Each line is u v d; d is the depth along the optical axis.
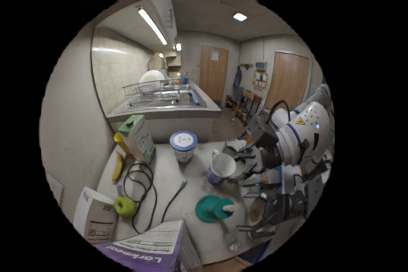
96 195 0.095
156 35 0.344
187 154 0.280
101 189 0.176
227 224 0.135
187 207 0.199
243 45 1.181
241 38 0.969
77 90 0.098
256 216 0.120
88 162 0.176
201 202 0.205
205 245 0.082
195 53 1.659
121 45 0.230
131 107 0.397
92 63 0.113
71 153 0.090
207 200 0.208
